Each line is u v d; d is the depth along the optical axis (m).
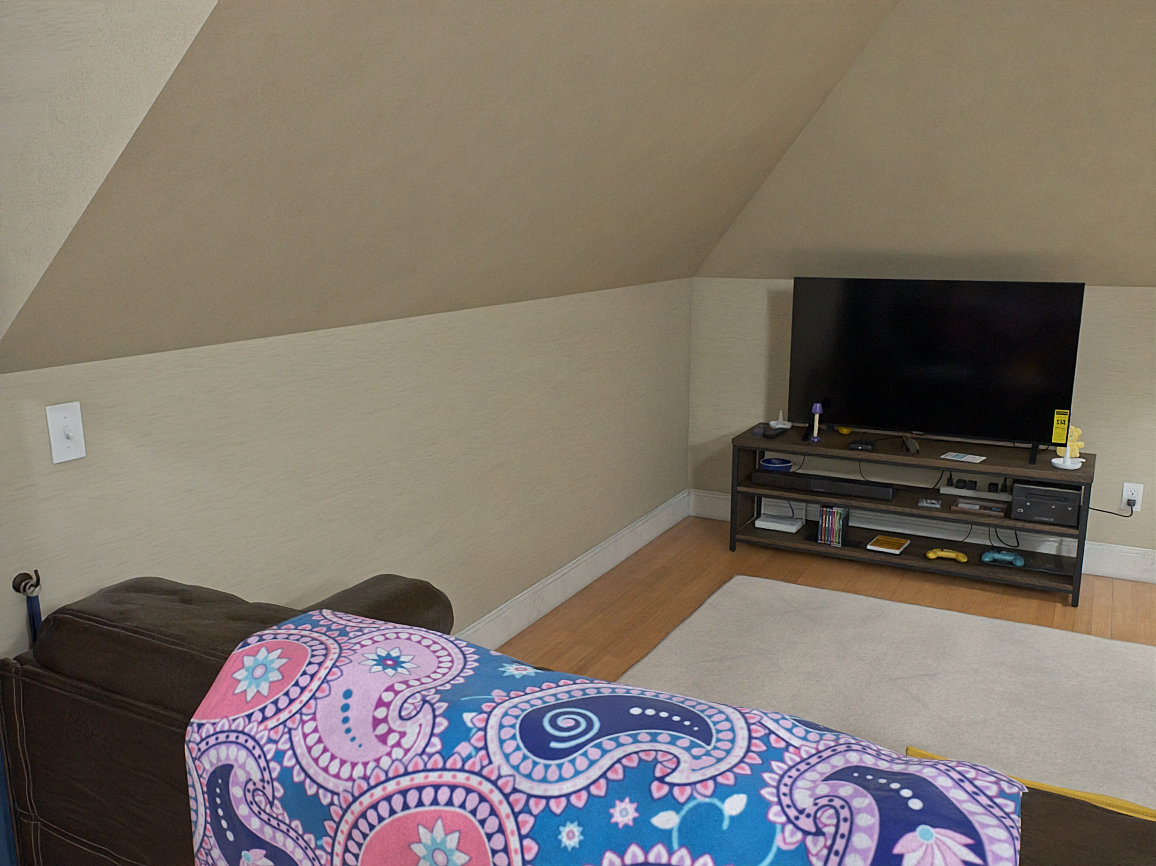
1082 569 4.193
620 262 3.753
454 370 3.103
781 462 4.618
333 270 2.296
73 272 1.692
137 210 1.648
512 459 3.469
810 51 2.987
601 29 2.073
